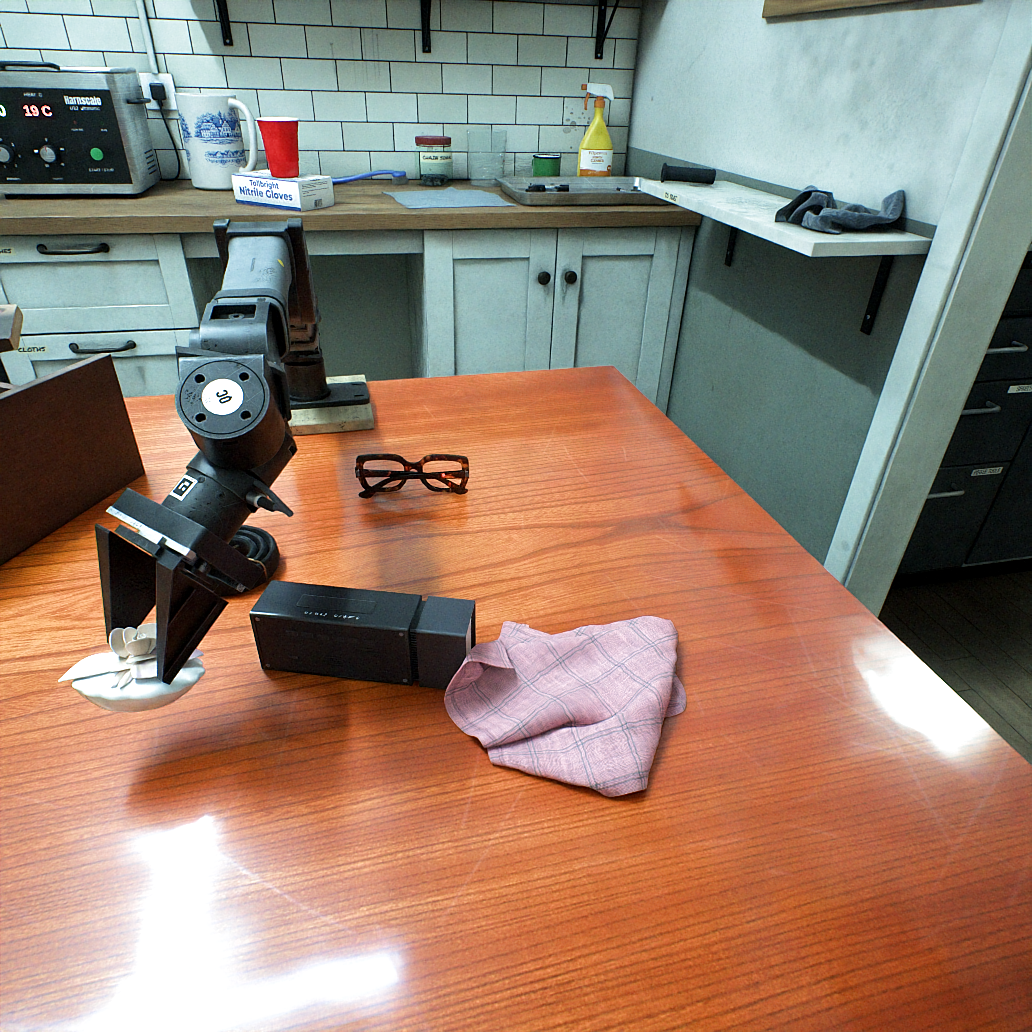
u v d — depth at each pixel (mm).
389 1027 404
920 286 1140
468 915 459
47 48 1809
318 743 572
